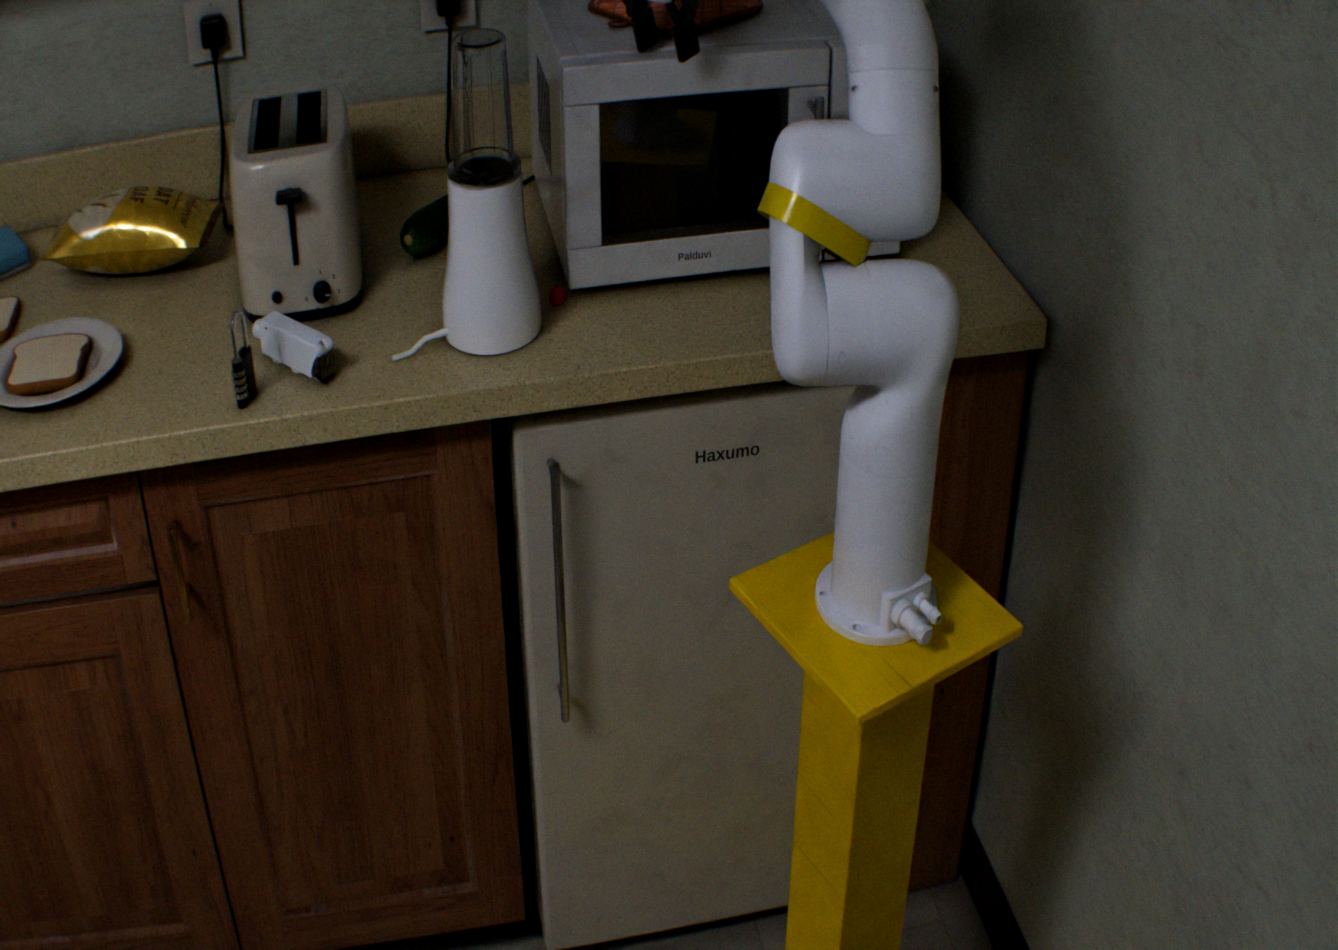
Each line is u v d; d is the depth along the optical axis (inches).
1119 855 70.66
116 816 75.36
